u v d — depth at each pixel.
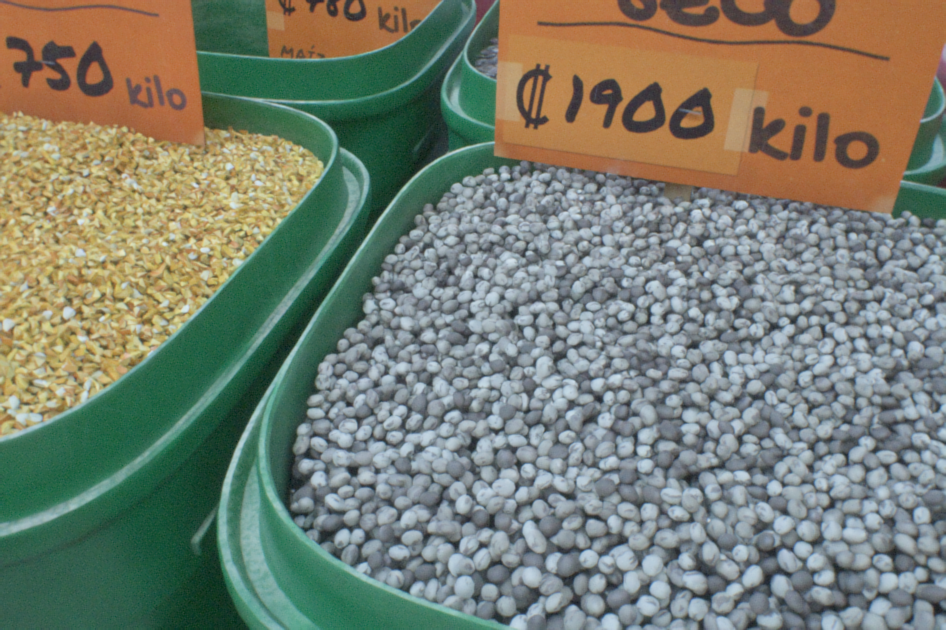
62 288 0.343
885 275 0.369
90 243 0.393
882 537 0.246
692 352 0.316
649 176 0.421
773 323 0.352
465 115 0.570
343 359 0.330
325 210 0.424
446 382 0.307
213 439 0.333
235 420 0.348
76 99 0.476
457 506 0.255
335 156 0.440
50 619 0.302
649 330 0.336
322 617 0.246
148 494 0.297
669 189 0.424
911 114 0.365
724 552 0.252
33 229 0.398
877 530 0.254
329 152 0.471
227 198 0.429
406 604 0.220
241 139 0.487
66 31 0.460
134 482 0.288
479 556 0.247
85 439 0.282
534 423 0.291
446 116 0.569
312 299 0.392
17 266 0.357
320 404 0.306
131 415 0.296
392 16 0.764
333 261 0.409
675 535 0.248
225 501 0.277
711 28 0.376
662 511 0.264
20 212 0.411
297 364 0.304
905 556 0.245
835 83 0.369
